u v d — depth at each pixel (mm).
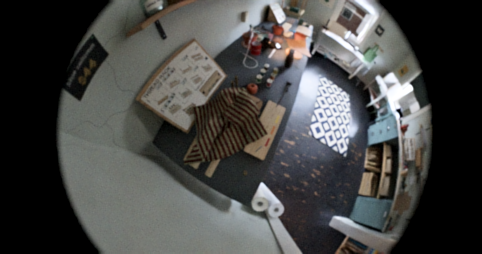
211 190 685
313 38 1960
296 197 1216
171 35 328
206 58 518
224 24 579
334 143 1407
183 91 483
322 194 1206
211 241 231
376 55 904
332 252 798
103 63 106
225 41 735
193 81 508
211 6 364
